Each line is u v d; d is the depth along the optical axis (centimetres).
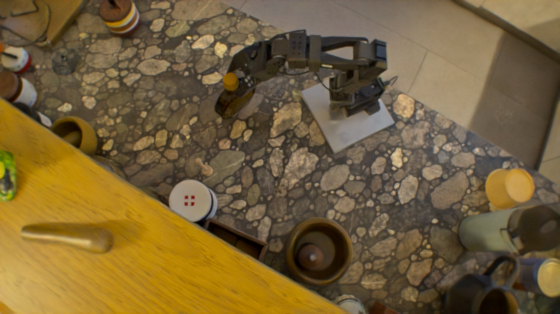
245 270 49.1
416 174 79.7
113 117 82.2
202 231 50.3
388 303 73.5
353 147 80.9
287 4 191.6
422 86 181.5
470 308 61.3
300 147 80.8
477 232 67.1
